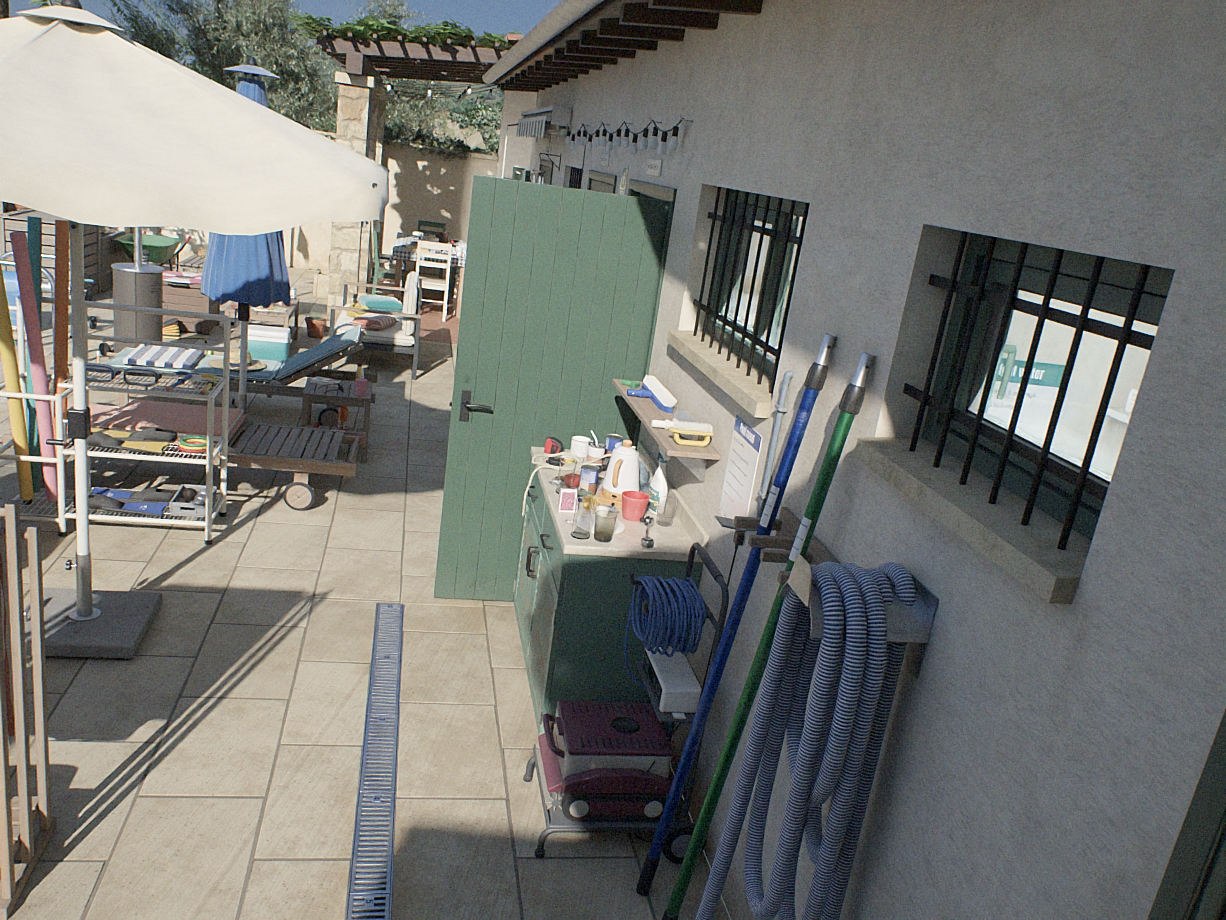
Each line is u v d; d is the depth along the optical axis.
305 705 3.848
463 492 4.721
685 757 2.960
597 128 6.512
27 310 4.530
